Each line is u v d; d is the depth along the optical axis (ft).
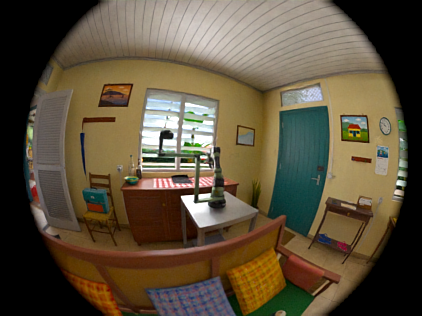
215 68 5.534
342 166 3.261
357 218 1.708
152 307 0.666
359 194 2.218
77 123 2.774
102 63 2.803
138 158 4.741
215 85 6.040
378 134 1.346
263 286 1.199
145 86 4.362
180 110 5.444
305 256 2.984
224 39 3.238
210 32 2.862
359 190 2.258
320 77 3.665
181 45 3.565
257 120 7.740
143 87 4.325
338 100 3.137
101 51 2.129
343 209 2.405
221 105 6.347
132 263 0.822
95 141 3.493
